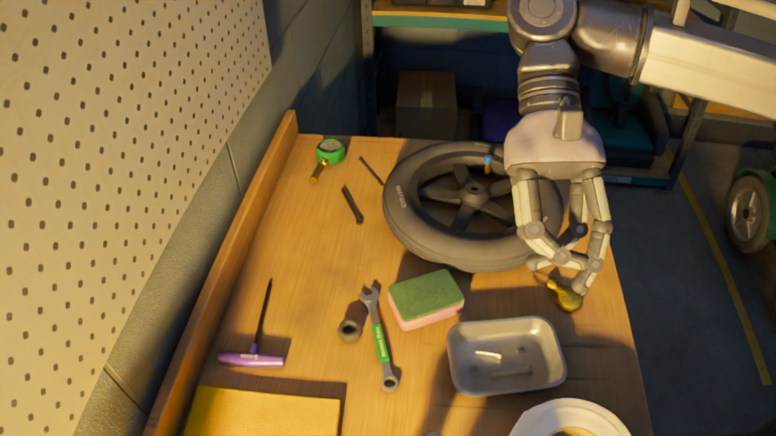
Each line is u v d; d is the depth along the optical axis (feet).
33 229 1.084
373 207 2.806
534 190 1.361
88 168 1.304
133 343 1.645
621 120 6.620
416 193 2.663
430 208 2.788
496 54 7.322
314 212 2.787
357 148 3.238
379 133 7.469
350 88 5.811
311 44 3.890
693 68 1.263
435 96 6.871
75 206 1.254
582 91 6.768
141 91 1.549
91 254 1.337
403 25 5.636
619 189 6.819
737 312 5.045
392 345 2.129
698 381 4.447
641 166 6.657
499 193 2.730
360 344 2.136
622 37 1.300
